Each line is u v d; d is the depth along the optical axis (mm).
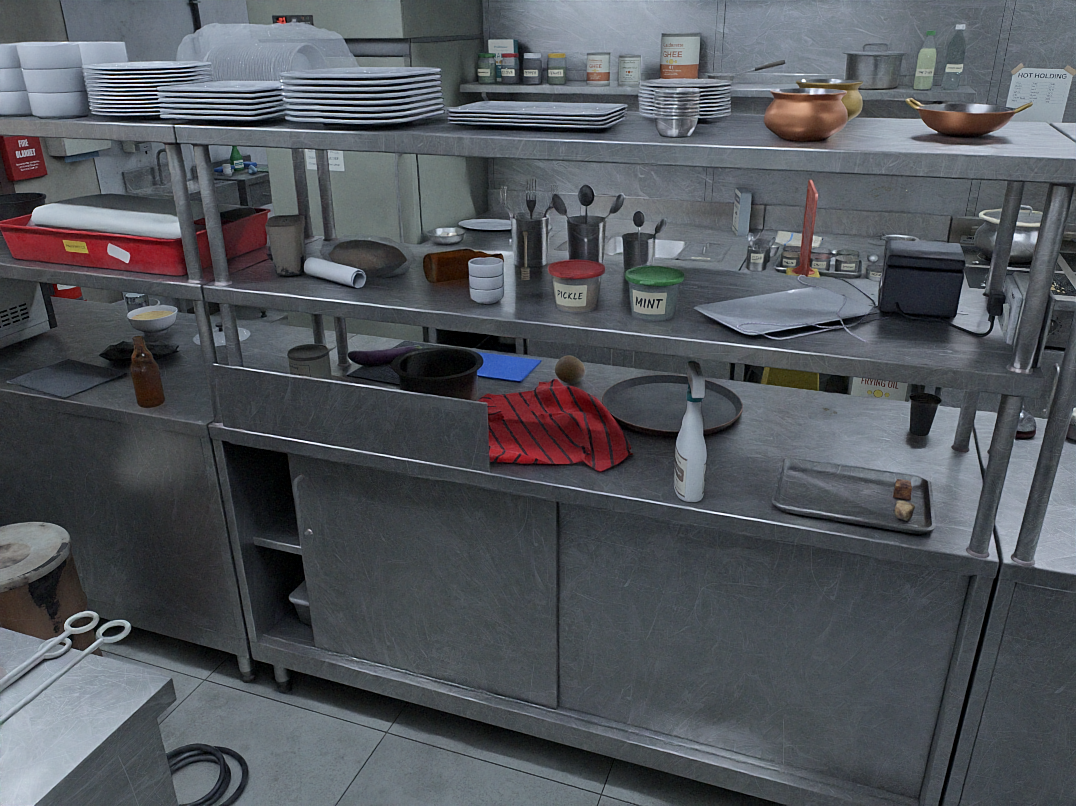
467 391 2146
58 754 1100
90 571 2511
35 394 2294
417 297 1837
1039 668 1609
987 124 1452
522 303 1792
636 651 1991
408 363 2234
